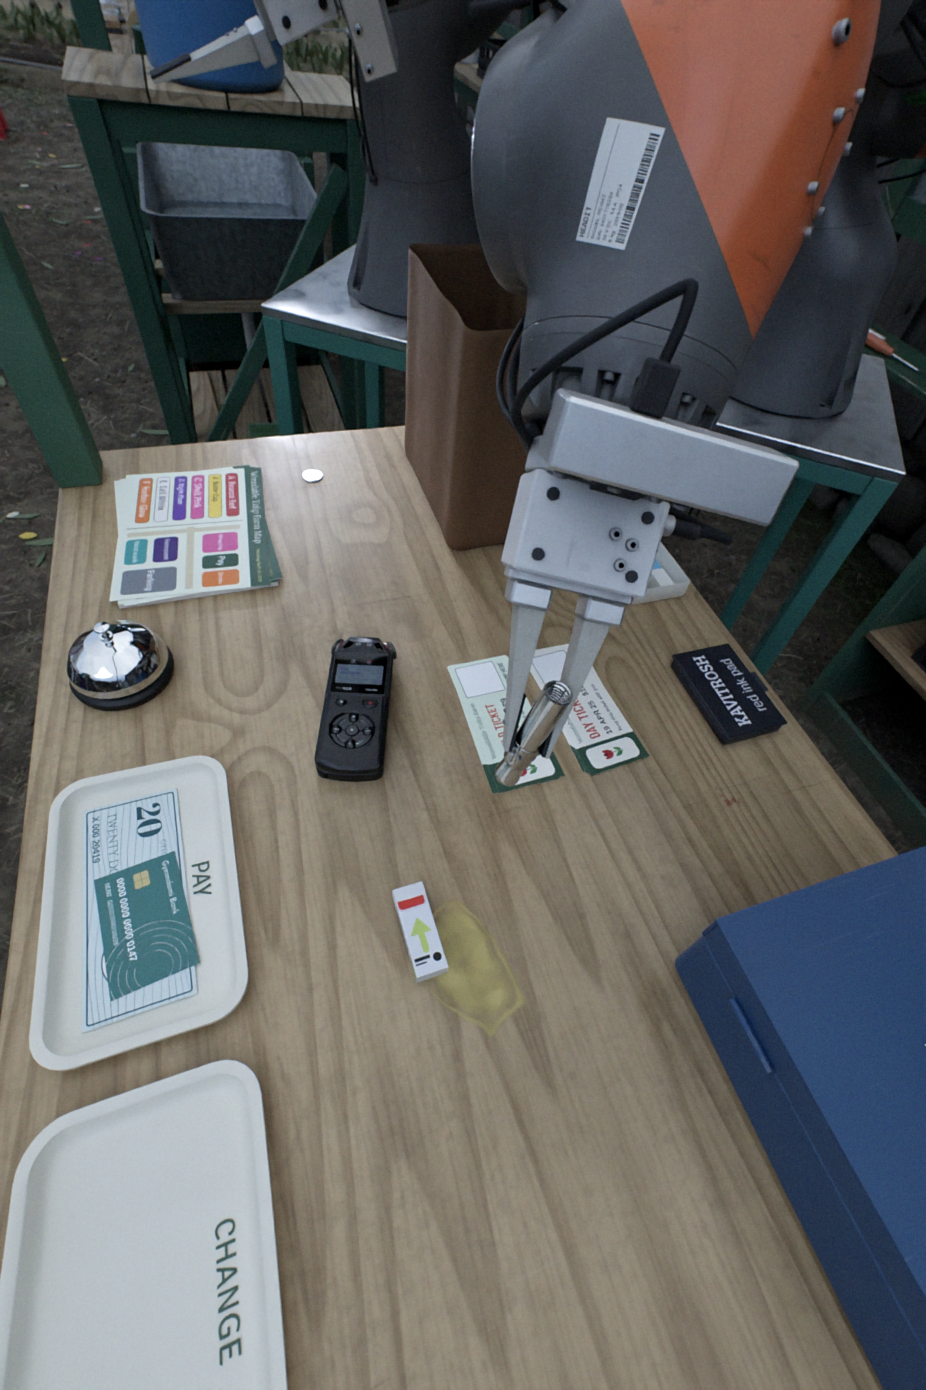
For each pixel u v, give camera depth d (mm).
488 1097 394
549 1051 413
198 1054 393
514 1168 373
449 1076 399
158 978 412
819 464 888
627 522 308
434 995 428
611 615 327
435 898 469
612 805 534
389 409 2639
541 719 324
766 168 241
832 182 786
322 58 6580
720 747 583
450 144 877
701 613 696
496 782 535
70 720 532
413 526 740
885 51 598
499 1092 396
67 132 4579
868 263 815
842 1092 338
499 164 281
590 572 311
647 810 534
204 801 496
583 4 253
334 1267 340
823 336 867
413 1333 328
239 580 646
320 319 975
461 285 698
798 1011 361
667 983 447
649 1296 346
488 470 649
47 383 637
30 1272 325
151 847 467
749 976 371
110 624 545
